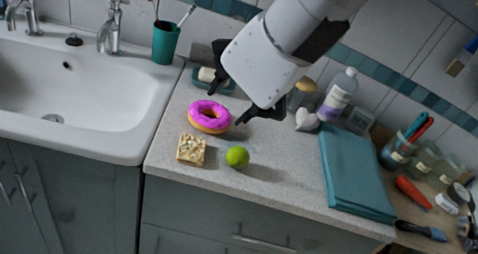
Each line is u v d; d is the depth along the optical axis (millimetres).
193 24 748
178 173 609
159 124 667
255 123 766
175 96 721
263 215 726
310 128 810
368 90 870
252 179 661
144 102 791
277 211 710
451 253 878
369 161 824
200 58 822
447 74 783
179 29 720
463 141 971
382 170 958
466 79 784
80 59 708
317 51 315
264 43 335
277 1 290
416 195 911
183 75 778
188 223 776
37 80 747
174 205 719
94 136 582
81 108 792
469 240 904
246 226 769
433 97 854
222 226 776
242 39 350
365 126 886
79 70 732
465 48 686
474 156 1018
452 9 643
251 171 673
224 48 392
